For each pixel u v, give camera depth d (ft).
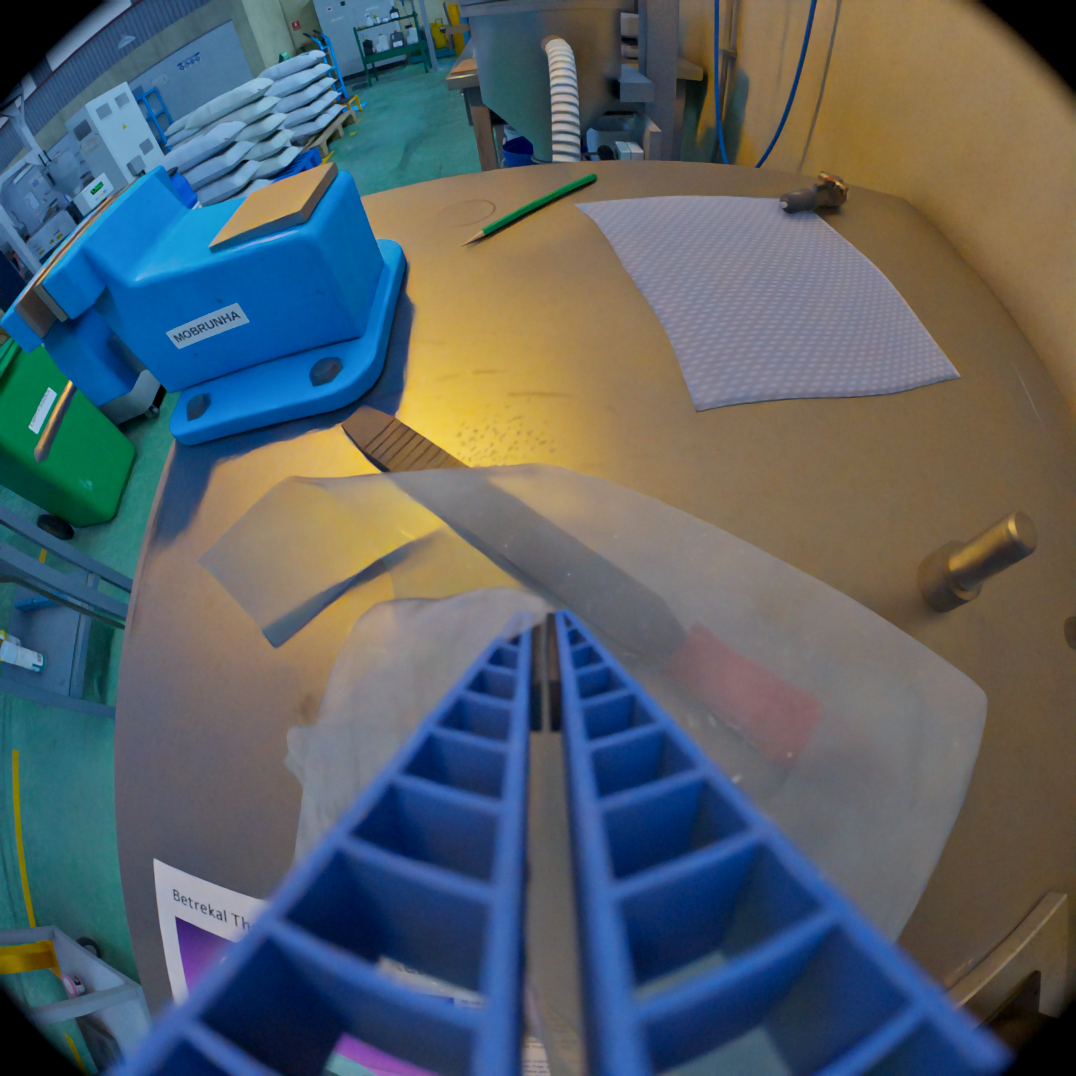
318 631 0.645
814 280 0.880
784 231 0.971
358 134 9.351
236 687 0.618
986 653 0.533
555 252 0.956
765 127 1.924
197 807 0.541
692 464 0.704
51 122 11.467
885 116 1.016
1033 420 0.699
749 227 0.977
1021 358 0.779
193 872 0.496
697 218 0.997
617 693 0.192
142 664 0.641
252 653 0.638
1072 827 0.363
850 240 0.965
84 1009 1.104
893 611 0.583
